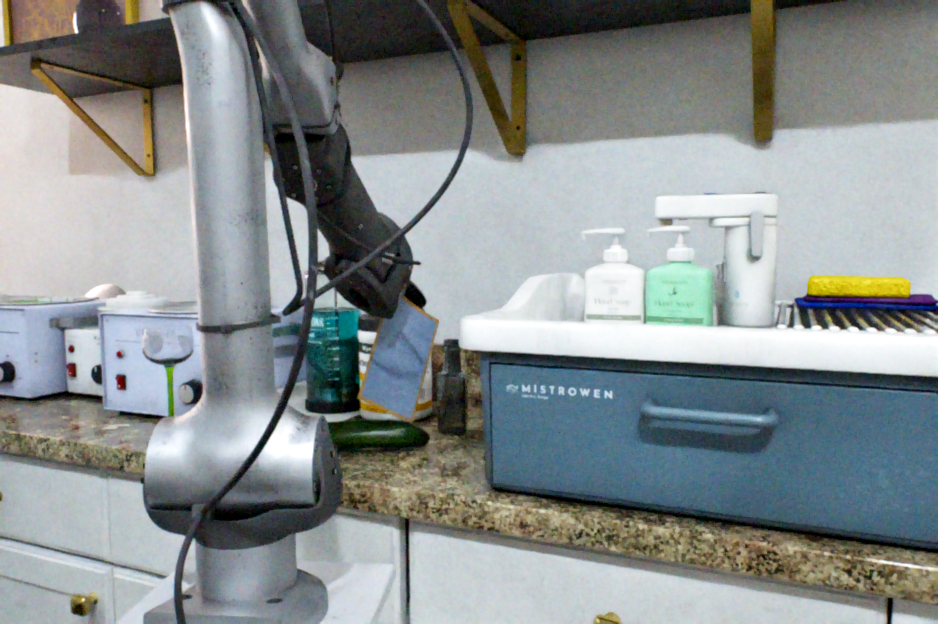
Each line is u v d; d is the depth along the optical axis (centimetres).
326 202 72.0
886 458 63.3
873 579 62.1
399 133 134.4
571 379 74.0
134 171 157.2
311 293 32.9
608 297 95.5
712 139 112.6
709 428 69.1
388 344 91.4
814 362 63.4
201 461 45.2
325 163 67.0
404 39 122.0
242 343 45.1
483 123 127.6
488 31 117.7
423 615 83.5
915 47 100.9
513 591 78.6
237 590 45.8
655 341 68.8
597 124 119.6
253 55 43.0
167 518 45.6
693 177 114.2
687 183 114.6
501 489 80.4
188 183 155.9
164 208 159.2
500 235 128.0
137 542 101.2
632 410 71.9
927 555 62.8
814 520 66.3
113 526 102.9
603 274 95.4
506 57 124.9
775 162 109.3
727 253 93.9
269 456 45.4
